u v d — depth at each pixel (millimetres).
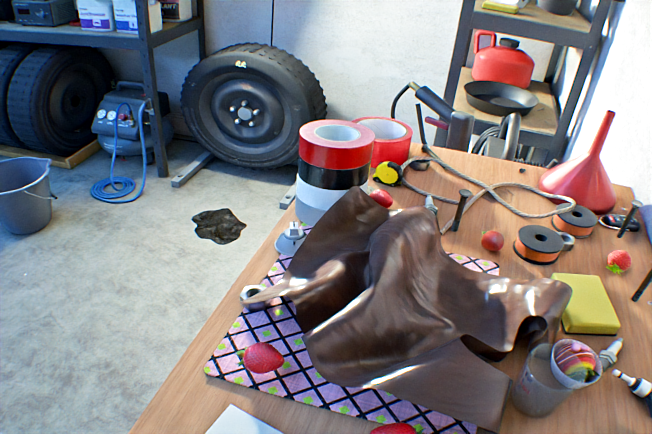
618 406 484
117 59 2500
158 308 1635
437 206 784
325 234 678
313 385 491
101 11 1876
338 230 687
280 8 2109
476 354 494
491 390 439
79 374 1378
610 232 759
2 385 1306
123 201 2121
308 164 657
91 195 2158
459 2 1895
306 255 651
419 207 673
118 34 1908
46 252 1816
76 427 1230
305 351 527
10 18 2127
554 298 520
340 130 691
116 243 1897
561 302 520
